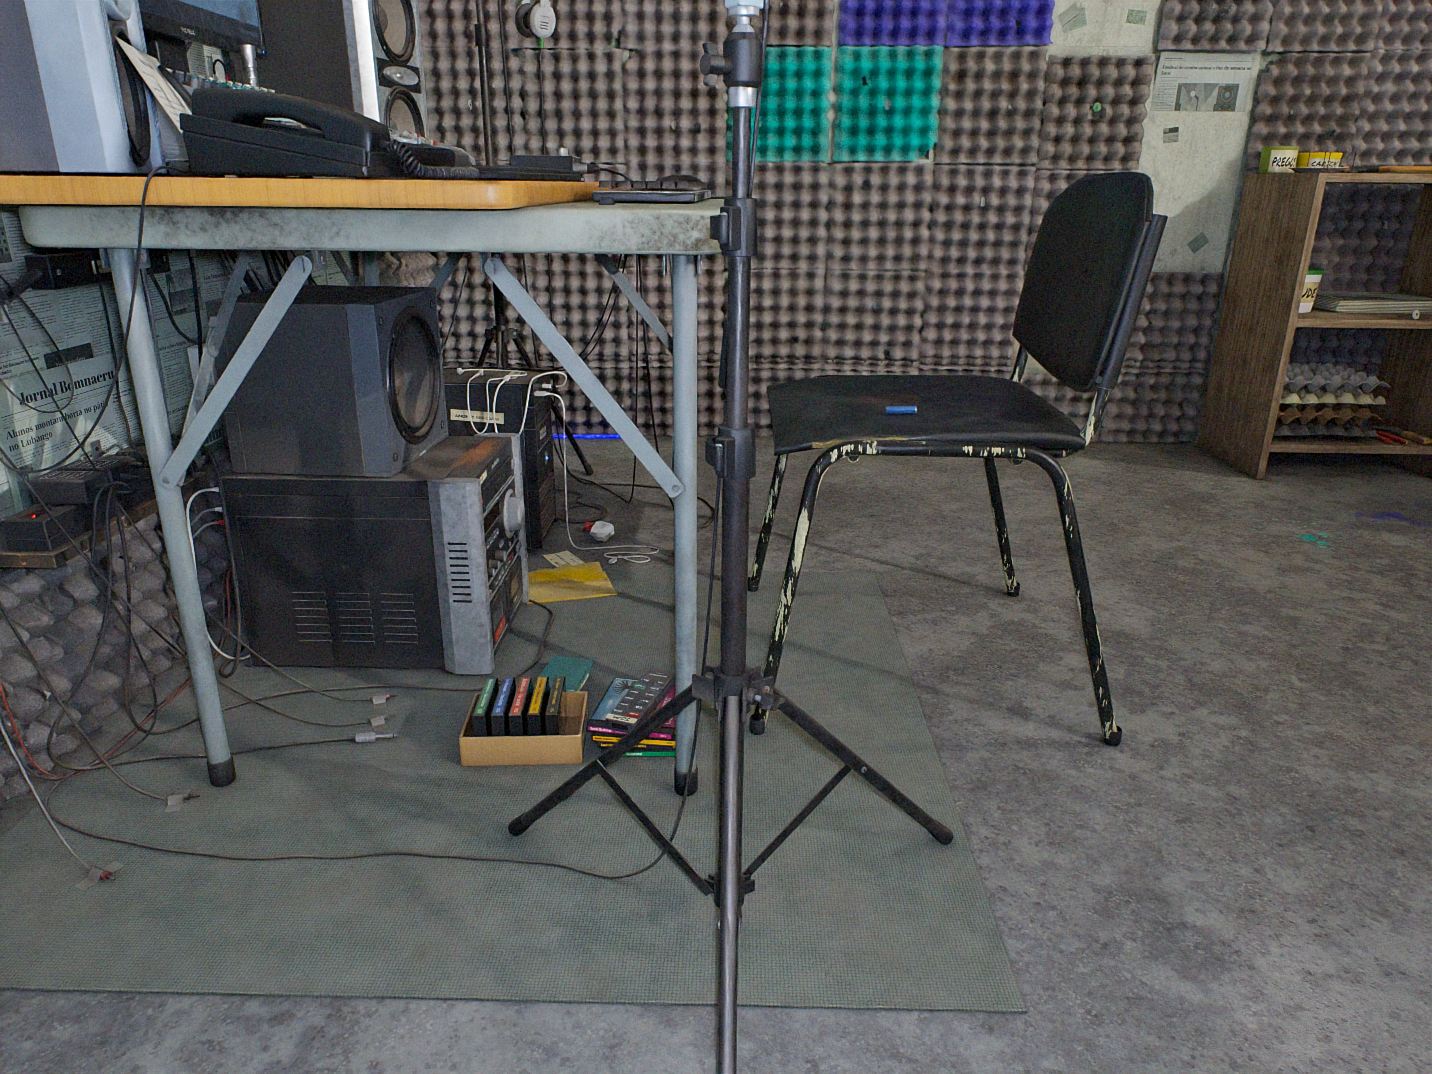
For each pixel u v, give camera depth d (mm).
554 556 2081
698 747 1377
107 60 940
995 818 1236
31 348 1311
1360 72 2690
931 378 1640
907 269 2917
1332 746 1404
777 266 2907
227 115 923
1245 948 1029
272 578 1525
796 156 2813
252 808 1233
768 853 1055
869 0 2652
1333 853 1177
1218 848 1184
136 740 1380
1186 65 2723
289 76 1757
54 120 937
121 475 1269
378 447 1450
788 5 2654
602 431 3098
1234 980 987
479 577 1502
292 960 994
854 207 2846
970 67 2698
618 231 991
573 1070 879
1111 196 1372
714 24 2691
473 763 1325
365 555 1509
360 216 991
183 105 1152
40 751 1301
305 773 1307
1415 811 1259
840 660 1633
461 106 2754
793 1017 937
